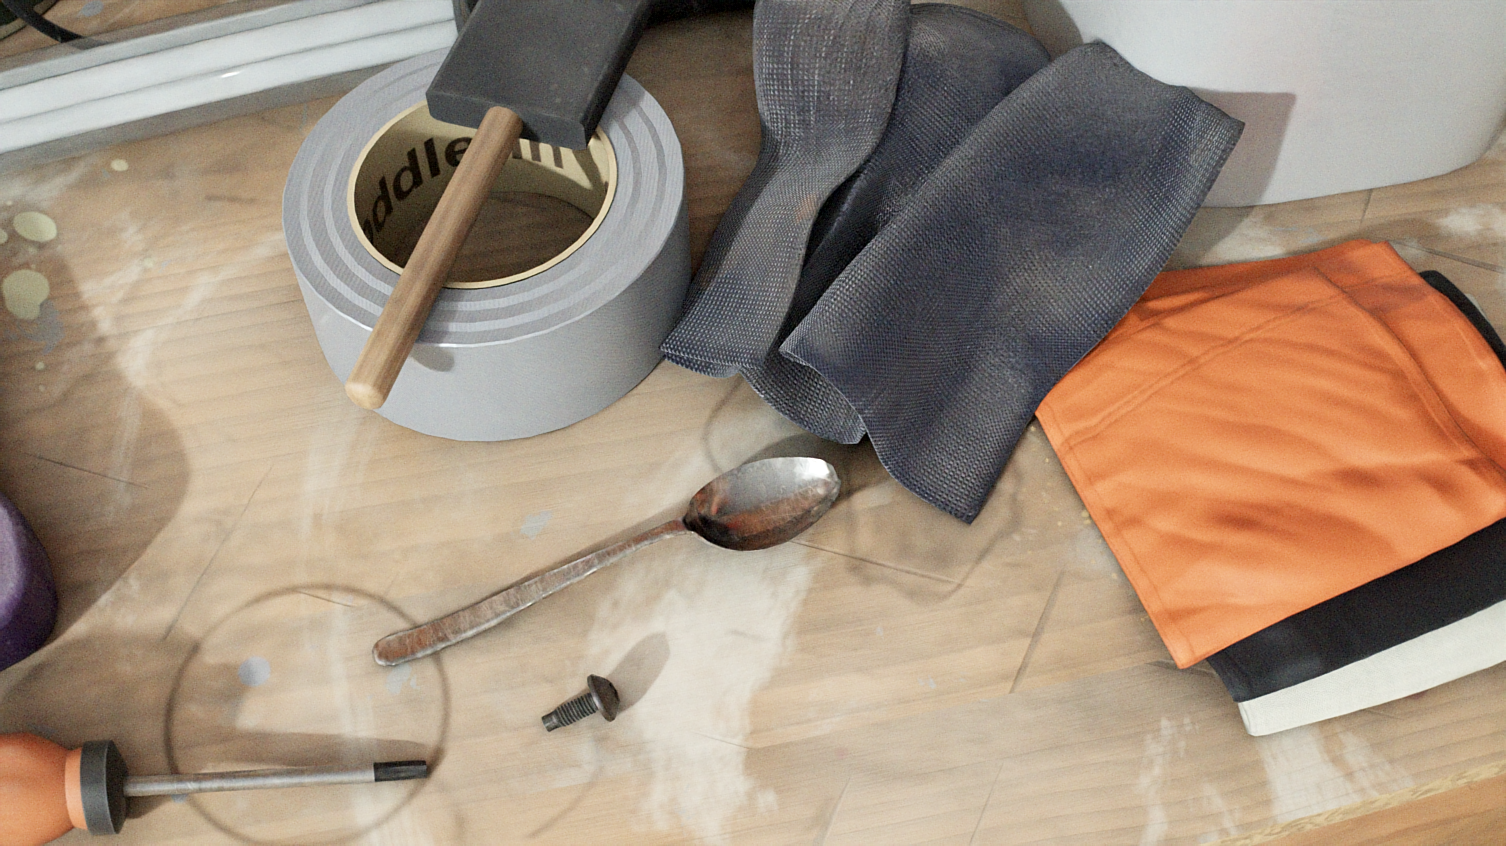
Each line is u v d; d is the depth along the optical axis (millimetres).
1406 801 477
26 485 523
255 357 548
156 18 633
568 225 574
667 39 620
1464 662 476
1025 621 496
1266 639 473
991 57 537
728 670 489
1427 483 481
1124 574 503
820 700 484
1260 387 506
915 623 496
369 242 509
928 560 507
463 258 568
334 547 511
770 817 465
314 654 492
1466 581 475
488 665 490
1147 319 535
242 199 583
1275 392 504
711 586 503
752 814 466
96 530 514
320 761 474
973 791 468
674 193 517
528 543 511
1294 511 483
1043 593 500
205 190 586
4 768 440
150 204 583
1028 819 464
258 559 509
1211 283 553
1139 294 512
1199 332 525
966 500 515
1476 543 482
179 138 599
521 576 505
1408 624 470
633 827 464
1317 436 494
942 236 518
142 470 525
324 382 542
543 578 495
